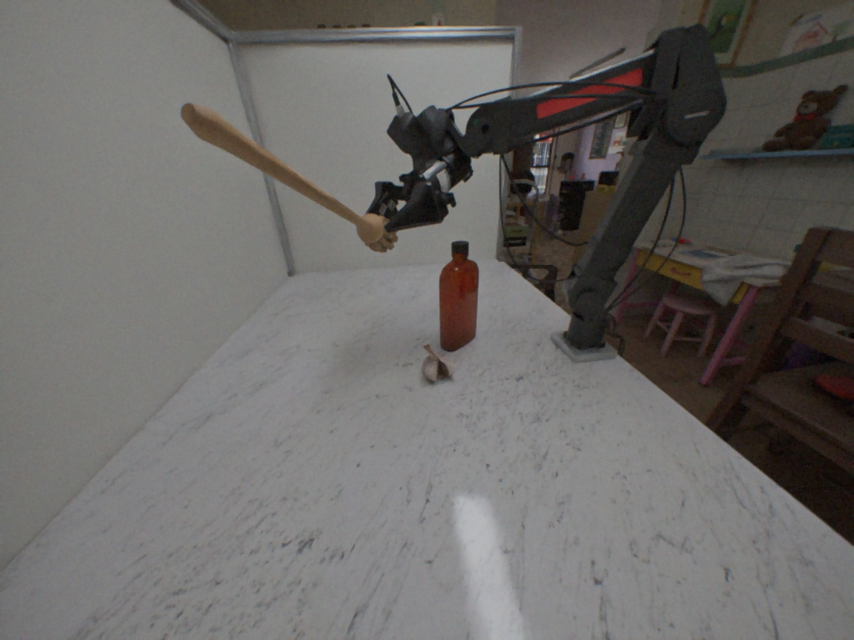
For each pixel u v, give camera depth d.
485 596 0.245
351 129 0.886
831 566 0.253
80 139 0.378
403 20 1.356
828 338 0.717
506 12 2.599
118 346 0.405
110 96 0.424
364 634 0.228
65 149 0.359
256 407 0.457
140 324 0.442
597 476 0.334
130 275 0.432
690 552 0.266
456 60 0.834
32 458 0.304
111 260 0.405
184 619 0.240
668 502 0.305
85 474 0.352
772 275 1.239
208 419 0.439
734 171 1.674
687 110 0.343
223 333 0.642
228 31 0.738
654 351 1.836
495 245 1.101
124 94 0.447
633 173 0.405
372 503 0.317
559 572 0.257
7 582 0.268
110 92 0.424
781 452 1.168
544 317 0.683
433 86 0.857
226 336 0.652
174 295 0.512
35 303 0.318
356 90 0.843
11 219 0.303
